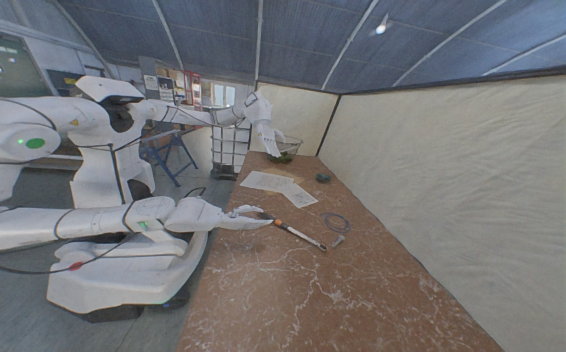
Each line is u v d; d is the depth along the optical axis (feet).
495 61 15.437
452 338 1.214
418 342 1.165
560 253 1.043
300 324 1.172
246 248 1.712
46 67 12.374
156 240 2.454
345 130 3.879
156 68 9.663
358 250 1.888
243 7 12.225
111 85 1.363
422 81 18.142
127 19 13.381
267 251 1.711
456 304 1.455
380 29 9.783
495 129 1.413
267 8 12.163
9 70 10.658
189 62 16.703
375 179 2.696
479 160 1.486
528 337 1.104
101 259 2.297
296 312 1.237
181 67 16.719
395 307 1.364
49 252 3.197
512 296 1.194
